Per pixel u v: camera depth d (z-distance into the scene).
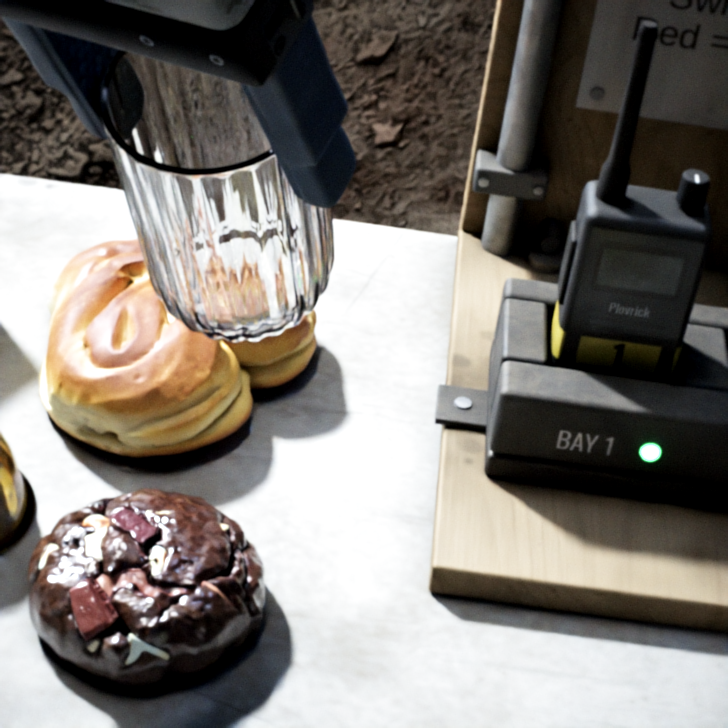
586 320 0.715
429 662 0.669
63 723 0.623
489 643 0.681
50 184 0.927
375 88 1.428
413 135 1.442
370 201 1.454
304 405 0.793
